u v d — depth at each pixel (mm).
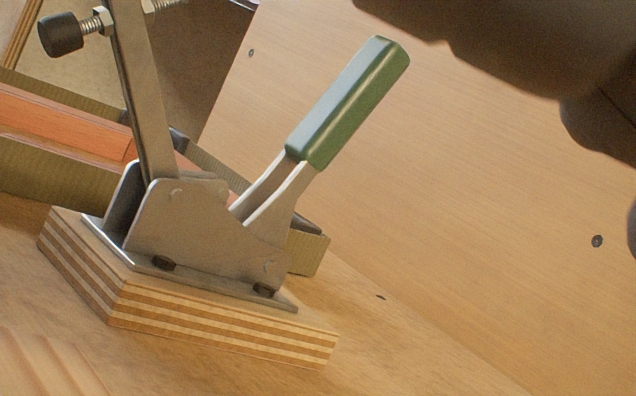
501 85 705
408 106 767
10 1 1377
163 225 440
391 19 67
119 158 755
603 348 596
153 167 437
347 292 669
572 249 629
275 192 470
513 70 65
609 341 595
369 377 503
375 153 780
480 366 631
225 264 463
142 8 412
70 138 731
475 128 712
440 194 720
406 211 740
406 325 651
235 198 697
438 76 752
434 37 66
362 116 477
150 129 431
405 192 746
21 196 543
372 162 780
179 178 445
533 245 651
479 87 719
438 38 67
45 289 420
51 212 468
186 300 425
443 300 694
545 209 652
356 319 607
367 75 473
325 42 859
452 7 61
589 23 58
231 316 440
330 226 796
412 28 67
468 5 61
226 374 417
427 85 758
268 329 452
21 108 706
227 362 432
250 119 909
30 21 1351
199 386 391
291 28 899
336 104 473
